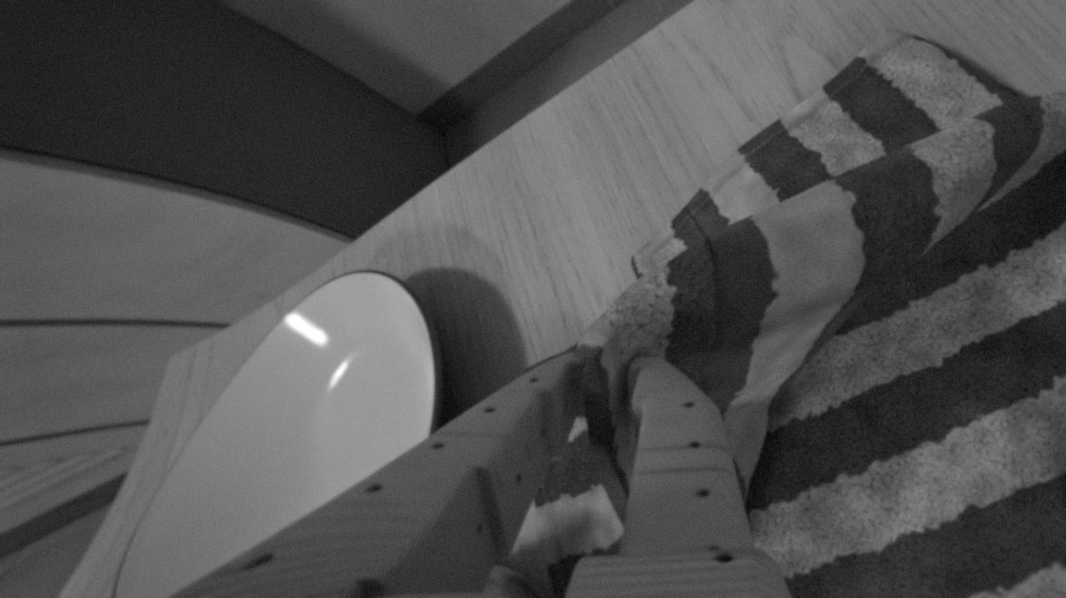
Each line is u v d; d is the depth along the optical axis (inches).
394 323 11.23
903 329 7.82
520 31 55.33
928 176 5.53
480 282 11.53
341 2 46.09
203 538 10.34
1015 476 6.55
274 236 37.47
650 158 11.09
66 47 34.56
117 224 33.61
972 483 6.75
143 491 12.64
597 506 8.69
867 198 5.32
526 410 3.59
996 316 7.32
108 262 35.39
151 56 36.91
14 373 40.25
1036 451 6.49
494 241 11.77
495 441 3.26
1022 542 6.34
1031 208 7.43
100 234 33.88
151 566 10.13
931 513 6.83
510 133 12.71
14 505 50.66
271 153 38.56
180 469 10.74
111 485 54.57
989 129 5.98
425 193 13.05
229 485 10.76
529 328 10.71
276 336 11.38
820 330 5.78
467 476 2.98
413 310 10.43
